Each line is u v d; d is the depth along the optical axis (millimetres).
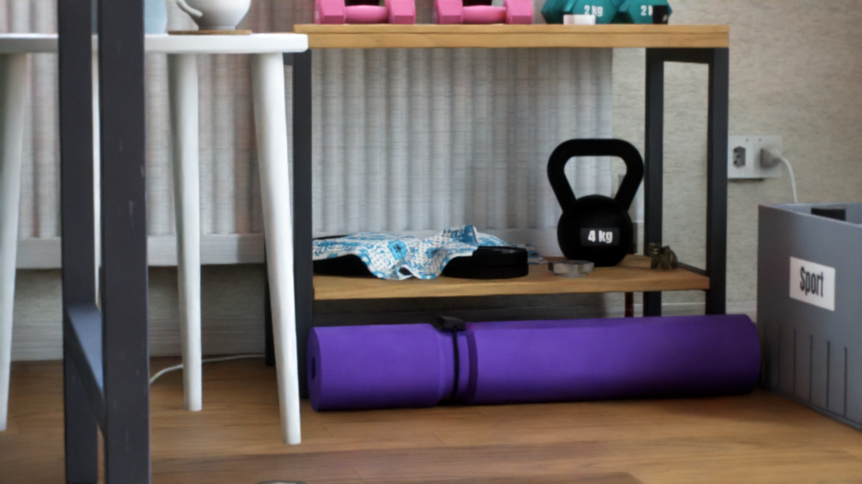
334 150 3378
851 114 3652
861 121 3656
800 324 3000
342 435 2787
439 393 2959
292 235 3376
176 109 2891
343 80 3375
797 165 3641
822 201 3656
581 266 3149
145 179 1735
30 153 3288
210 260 3354
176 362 3382
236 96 3341
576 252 3280
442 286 3082
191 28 3317
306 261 3039
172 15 3306
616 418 2907
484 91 3417
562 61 3438
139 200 1736
